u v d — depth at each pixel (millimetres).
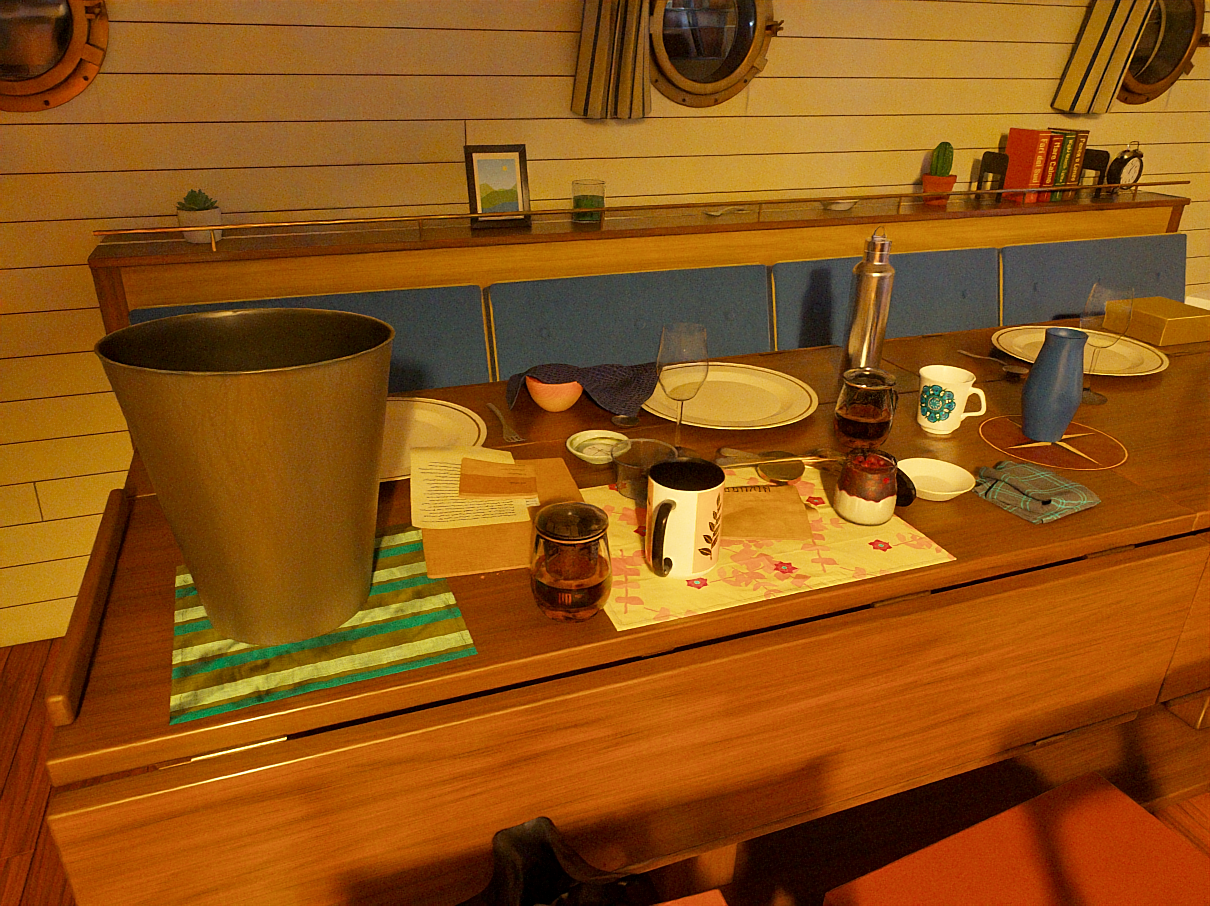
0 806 1605
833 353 1755
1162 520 1135
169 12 1741
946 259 2244
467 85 1994
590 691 862
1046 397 1319
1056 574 1067
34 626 2040
